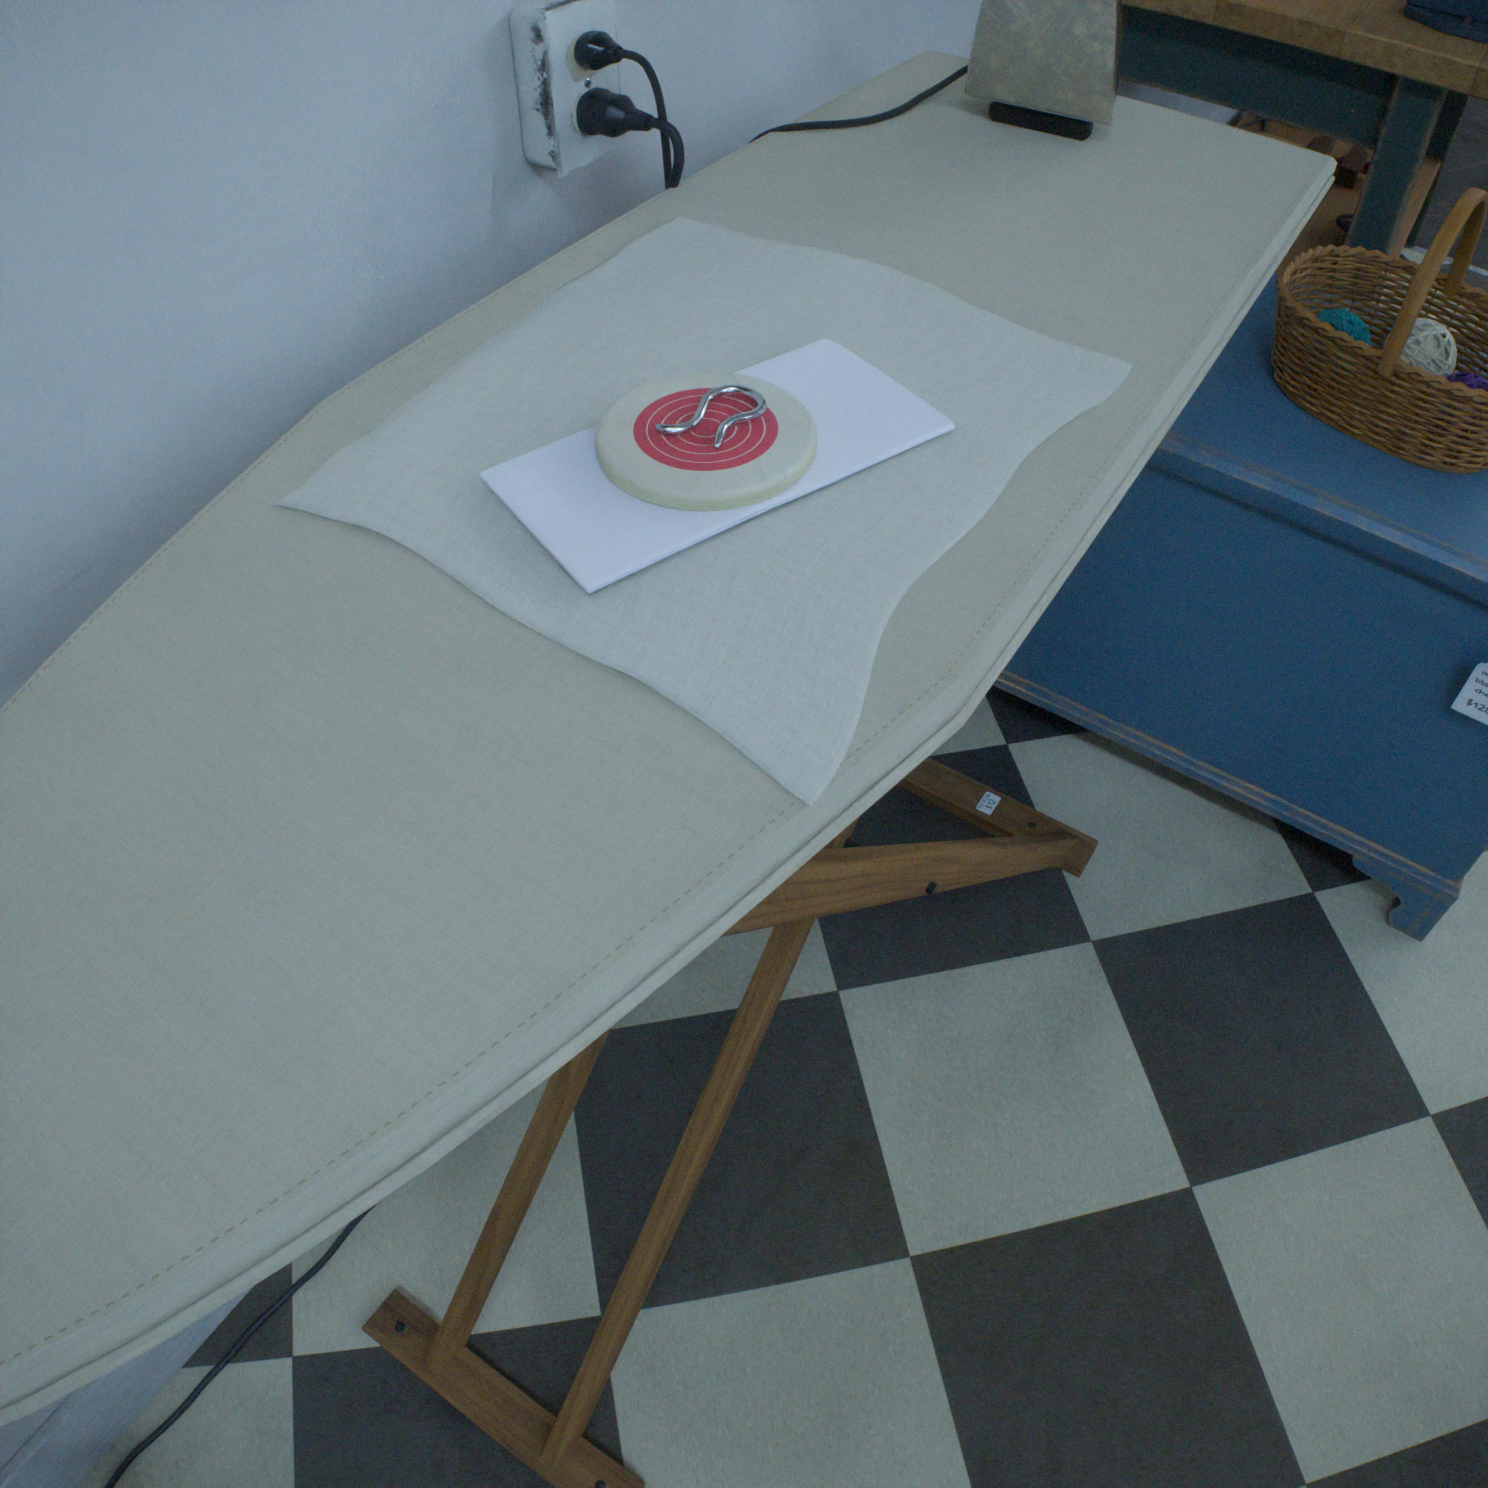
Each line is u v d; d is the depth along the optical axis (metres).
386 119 0.651
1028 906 1.353
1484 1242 1.060
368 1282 1.067
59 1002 0.353
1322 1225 1.085
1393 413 1.048
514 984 0.360
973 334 0.613
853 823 0.861
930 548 0.494
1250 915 1.336
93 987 0.357
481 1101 0.344
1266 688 1.226
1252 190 0.761
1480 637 1.029
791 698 0.438
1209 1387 0.988
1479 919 1.320
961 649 0.456
